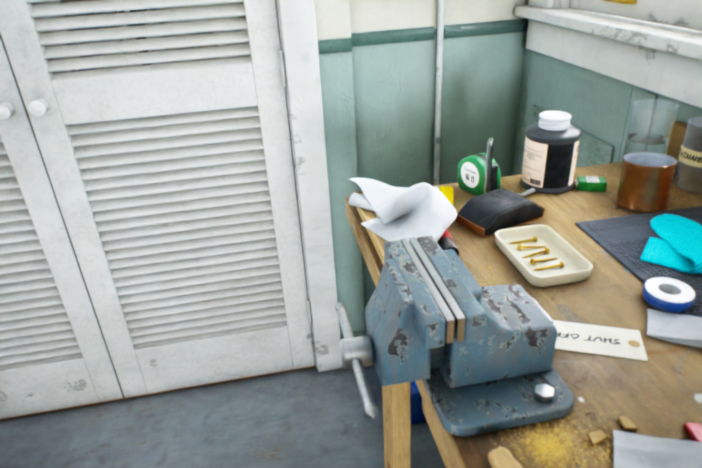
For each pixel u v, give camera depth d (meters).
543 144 0.893
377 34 1.462
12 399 1.707
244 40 1.349
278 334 1.784
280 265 1.664
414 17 1.465
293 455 1.565
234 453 1.582
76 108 1.348
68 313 1.605
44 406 1.742
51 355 1.664
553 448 0.473
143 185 1.492
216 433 1.651
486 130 1.659
